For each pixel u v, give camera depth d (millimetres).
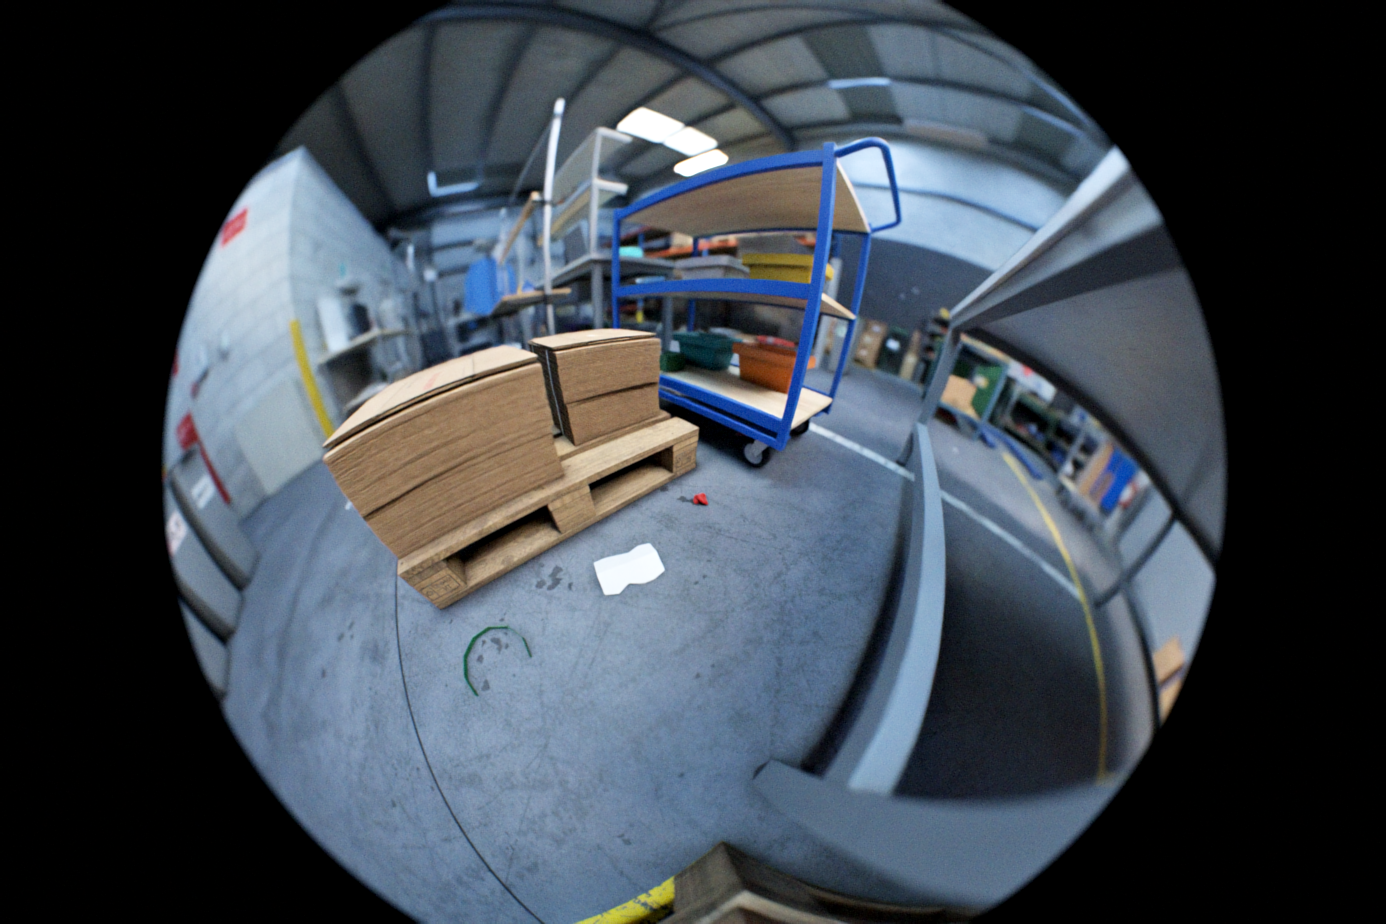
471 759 115
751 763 197
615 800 137
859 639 353
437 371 347
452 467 291
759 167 298
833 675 304
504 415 335
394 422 188
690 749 218
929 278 2546
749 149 2947
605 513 578
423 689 167
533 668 283
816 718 246
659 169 4207
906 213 2076
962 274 2007
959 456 1092
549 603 388
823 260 355
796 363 514
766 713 264
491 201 3171
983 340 445
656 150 3151
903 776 114
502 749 154
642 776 176
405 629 235
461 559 386
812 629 382
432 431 244
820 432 1078
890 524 609
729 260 722
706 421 1064
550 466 446
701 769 191
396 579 309
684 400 842
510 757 148
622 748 209
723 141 2756
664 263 1037
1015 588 339
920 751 139
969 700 173
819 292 400
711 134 2490
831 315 742
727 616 408
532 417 376
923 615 189
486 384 287
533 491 436
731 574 484
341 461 127
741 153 3132
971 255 1659
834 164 209
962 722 144
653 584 454
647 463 746
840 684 288
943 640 305
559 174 650
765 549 539
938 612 187
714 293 754
